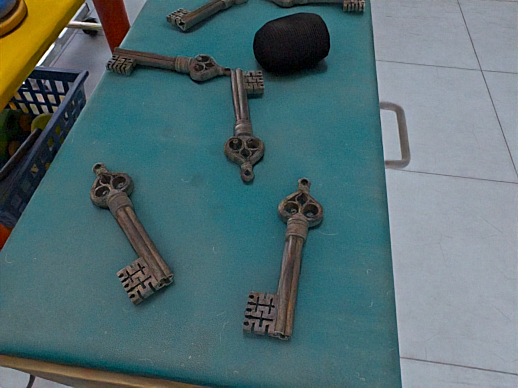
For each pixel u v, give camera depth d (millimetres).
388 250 316
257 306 284
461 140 984
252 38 485
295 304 270
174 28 497
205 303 285
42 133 596
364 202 340
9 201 527
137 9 1335
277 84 433
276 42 404
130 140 380
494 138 990
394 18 1320
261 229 323
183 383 288
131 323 276
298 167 362
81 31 1253
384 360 263
